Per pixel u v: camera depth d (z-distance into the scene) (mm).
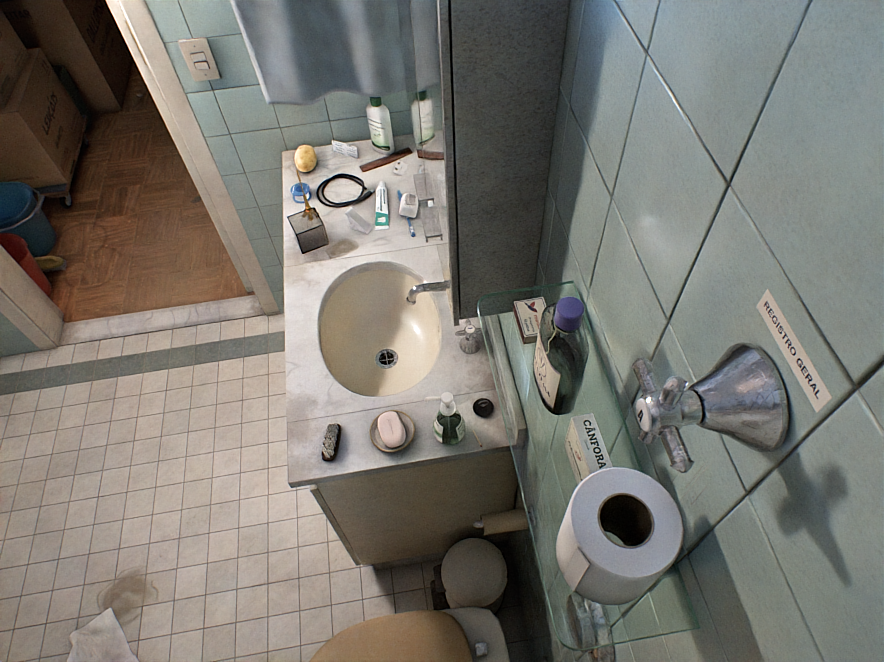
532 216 886
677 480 557
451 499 1594
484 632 1556
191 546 2093
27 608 1999
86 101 3426
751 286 391
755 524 432
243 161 1984
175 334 2600
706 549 518
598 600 549
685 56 428
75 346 2583
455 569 1748
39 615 1985
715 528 495
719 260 425
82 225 2990
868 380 303
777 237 357
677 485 558
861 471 318
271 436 2315
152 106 3516
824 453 345
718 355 447
